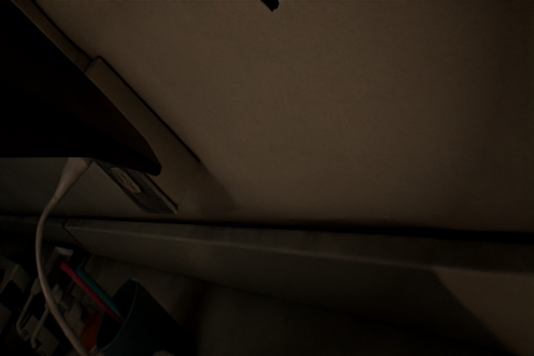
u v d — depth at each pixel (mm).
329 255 440
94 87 190
